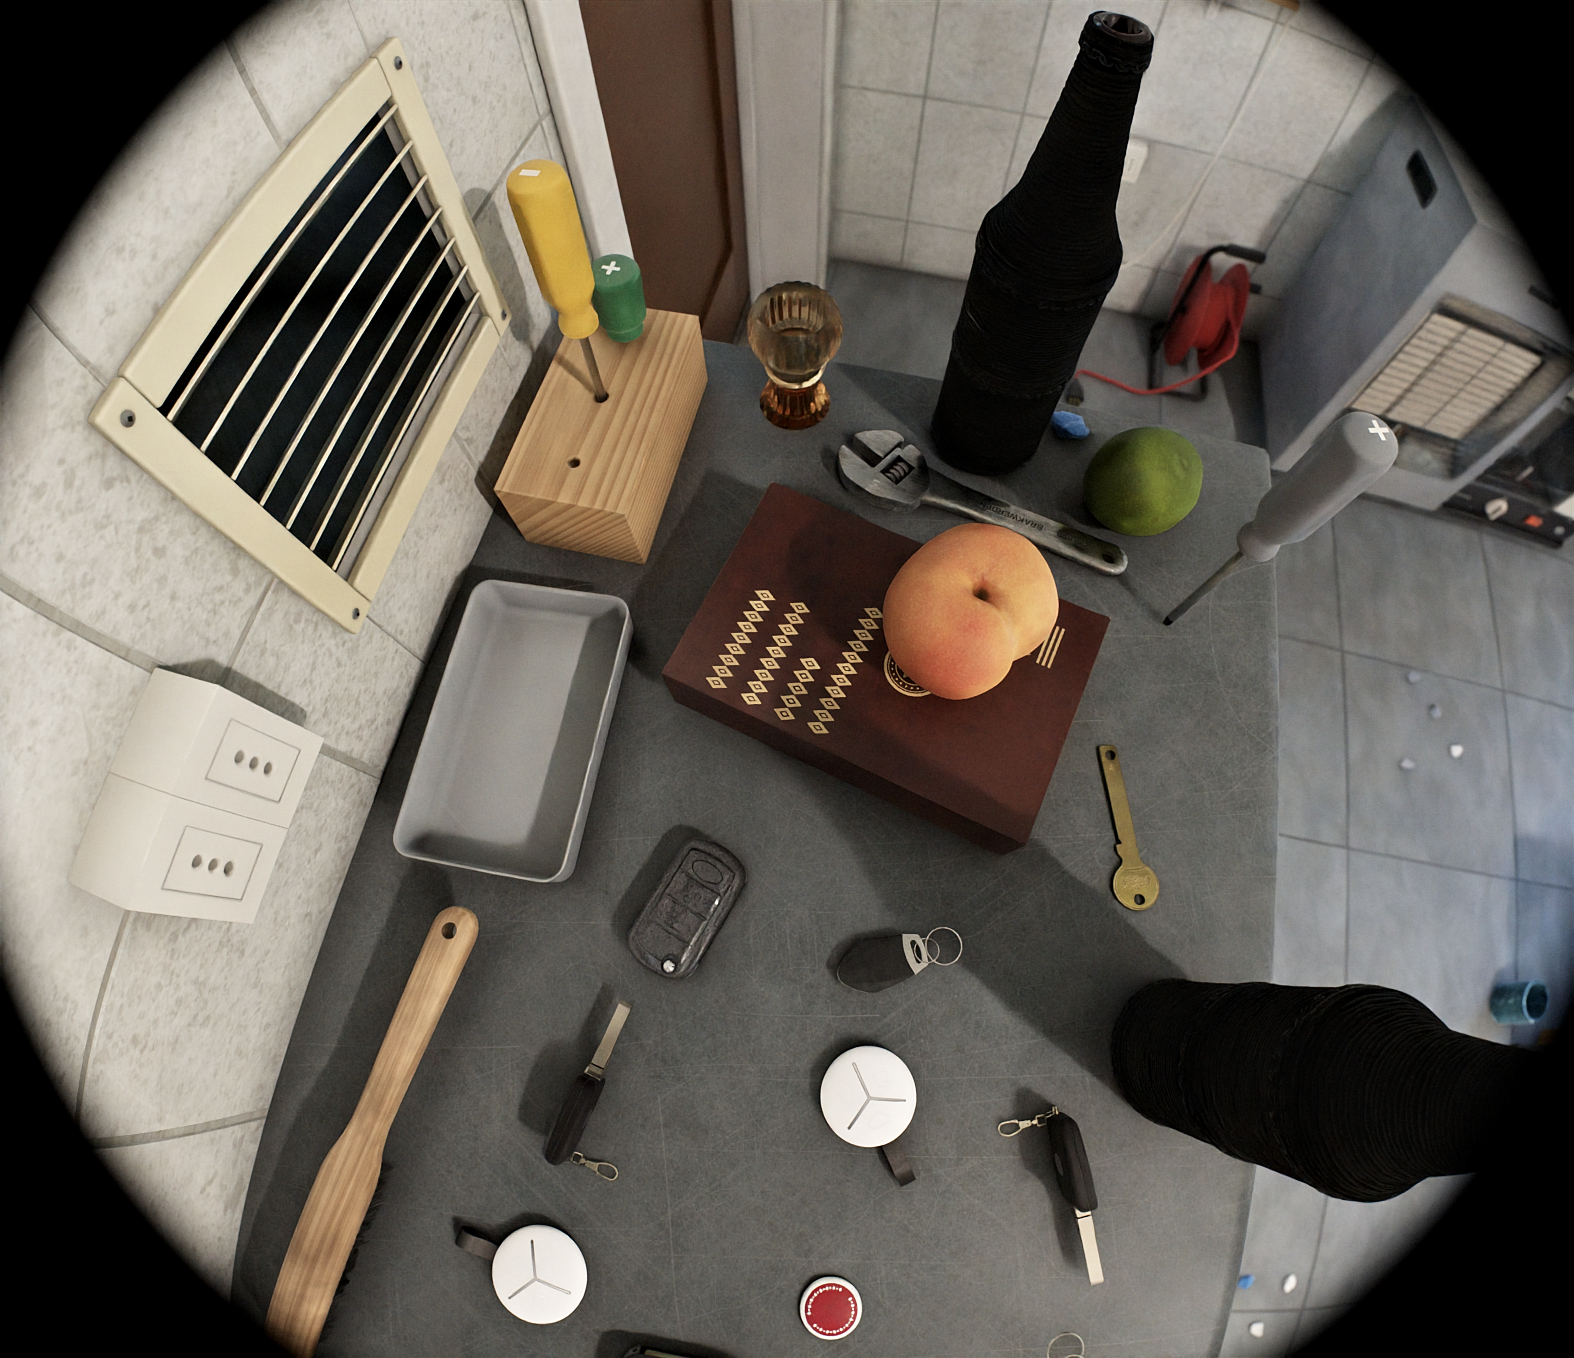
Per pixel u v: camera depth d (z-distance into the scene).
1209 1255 0.343
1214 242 1.527
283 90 0.249
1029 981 0.397
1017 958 0.402
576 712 0.449
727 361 0.553
